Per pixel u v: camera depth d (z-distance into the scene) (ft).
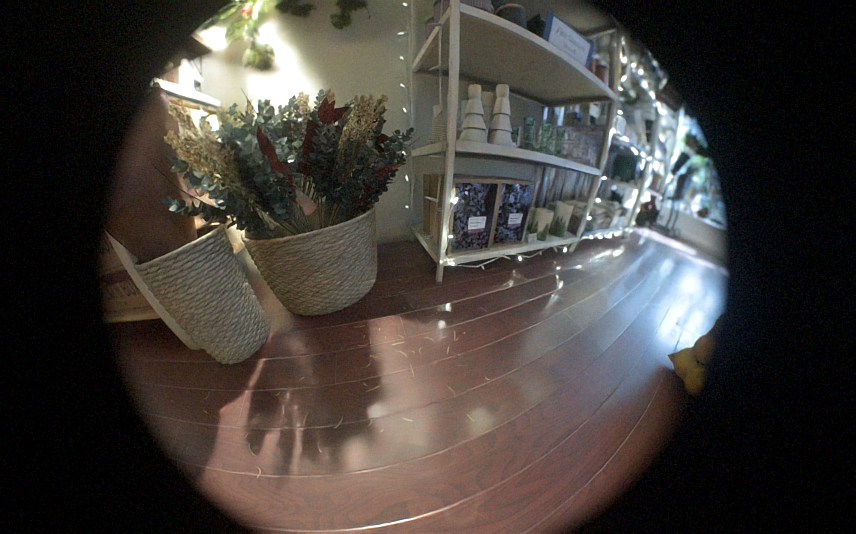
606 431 0.532
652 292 1.418
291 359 1.106
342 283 1.425
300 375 1.007
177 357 0.875
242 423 0.652
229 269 0.923
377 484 0.523
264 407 0.774
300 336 1.297
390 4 1.159
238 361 0.989
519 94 1.953
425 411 0.851
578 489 0.351
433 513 0.409
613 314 1.275
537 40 0.782
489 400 0.873
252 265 2.188
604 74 1.007
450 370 1.071
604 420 0.588
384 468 0.591
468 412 0.827
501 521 0.337
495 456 0.604
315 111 1.006
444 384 0.990
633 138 1.671
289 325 1.389
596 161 3.179
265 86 1.359
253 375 0.943
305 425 0.736
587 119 1.715
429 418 0.815
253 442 0.581
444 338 1.302
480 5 0.616
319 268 1.246
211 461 0.402
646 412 0.500
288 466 0.529
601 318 1.266
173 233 0.602
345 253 1.334
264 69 1.240
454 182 1.408
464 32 0.907
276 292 1.344
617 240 2.968
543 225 1.998
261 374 0.963
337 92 1.674
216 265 0.806
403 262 2.321
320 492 0.455
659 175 2.541
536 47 0.903
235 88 1.224
